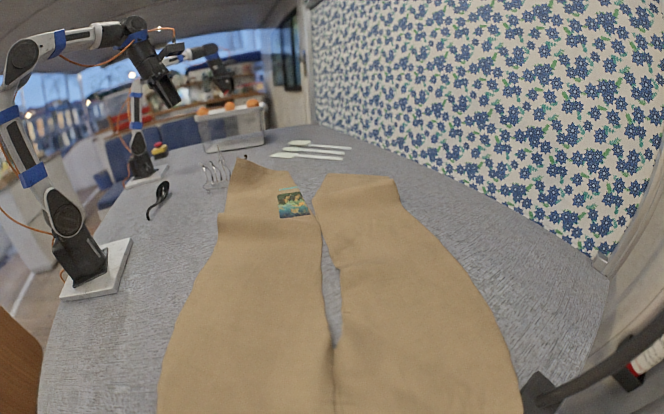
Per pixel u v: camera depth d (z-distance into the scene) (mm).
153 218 458
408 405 134
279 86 2582
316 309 257
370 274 291
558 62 217
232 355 197
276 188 561
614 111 148
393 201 461
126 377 140
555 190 311
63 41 134
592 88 174
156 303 252
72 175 2440
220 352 199
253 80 3206
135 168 659
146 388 137
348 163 700
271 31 2337
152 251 354
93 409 79
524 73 297
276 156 779
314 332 224
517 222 378
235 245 370
